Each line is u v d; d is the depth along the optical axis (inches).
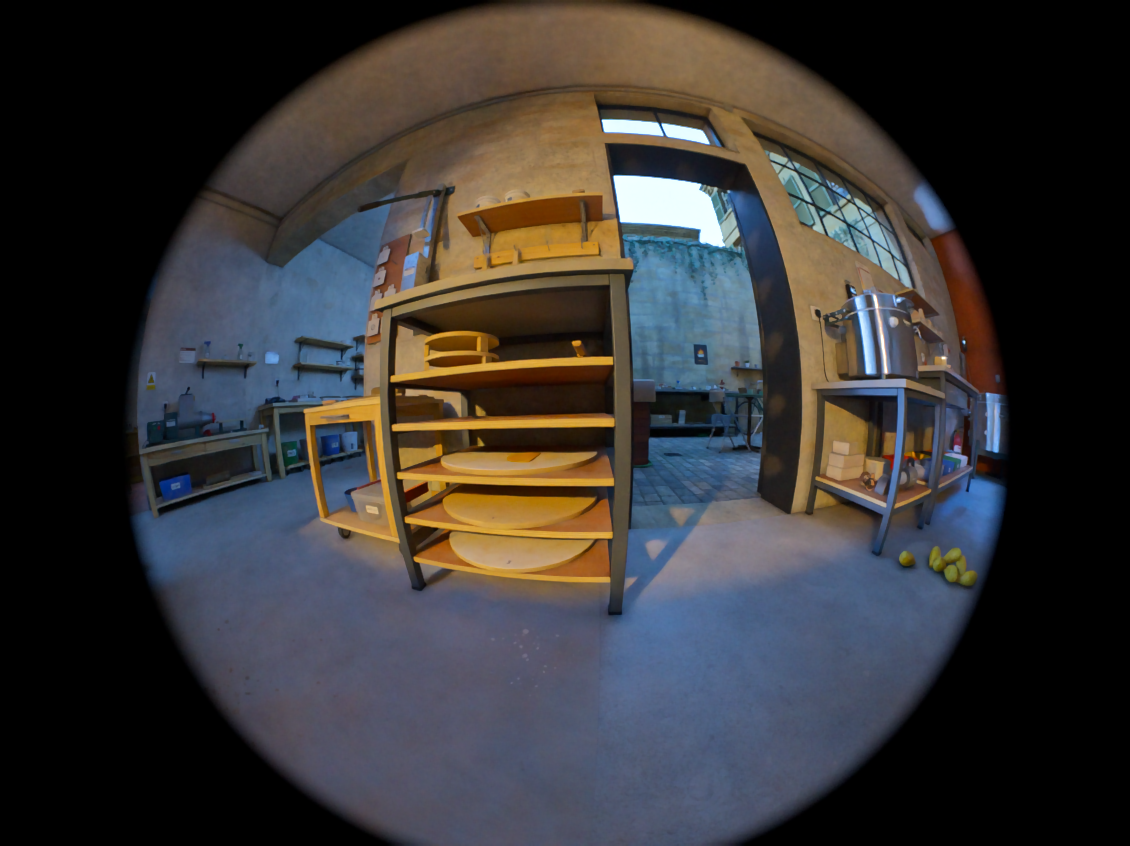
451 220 42.27
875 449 36.61
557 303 28.41
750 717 8.91
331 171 39.82
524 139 37.47
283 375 78.62
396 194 42.16
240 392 54.24
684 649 18.32
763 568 27.96
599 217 38.39
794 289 36.67
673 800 4.14
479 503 30.33
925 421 32.00
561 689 15.35
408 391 47.40
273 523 34.33
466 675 16.00
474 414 46.56
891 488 18.99
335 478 75.98
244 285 42.79
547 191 39.74
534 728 11.41
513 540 31.77
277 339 71.21
